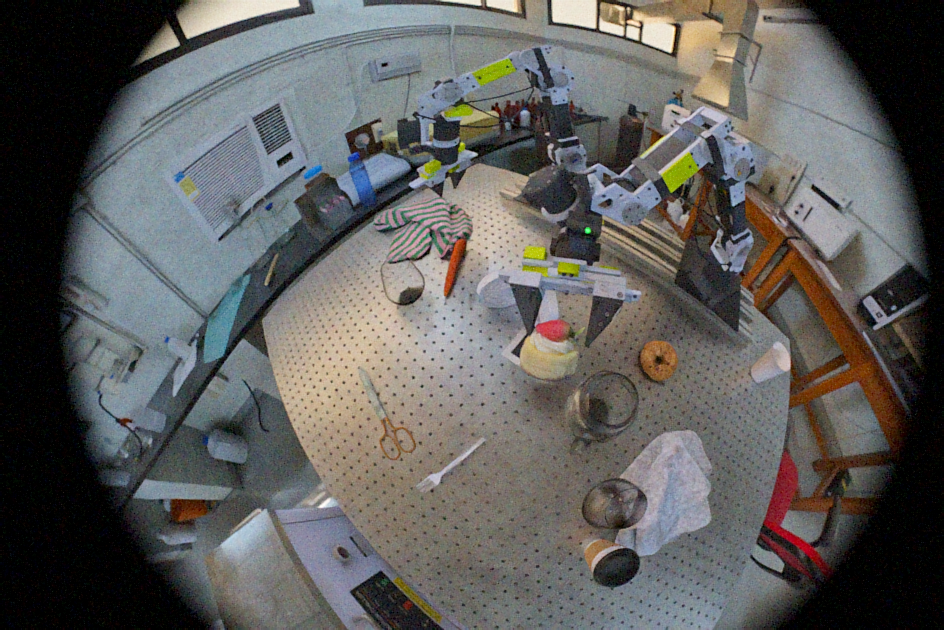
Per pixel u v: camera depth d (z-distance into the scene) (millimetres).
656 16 713
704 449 288
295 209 993
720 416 317
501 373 439
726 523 172
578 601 157
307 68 515
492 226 684
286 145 668
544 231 655
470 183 848
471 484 323
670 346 404
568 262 324
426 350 474
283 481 838
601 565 151
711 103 844
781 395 285
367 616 144
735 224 285
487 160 1994
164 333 437
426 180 499
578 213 271
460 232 647
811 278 492
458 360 459
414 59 839
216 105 293
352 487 305
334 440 360
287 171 757
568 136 481
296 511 310
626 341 453
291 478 865
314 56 491
